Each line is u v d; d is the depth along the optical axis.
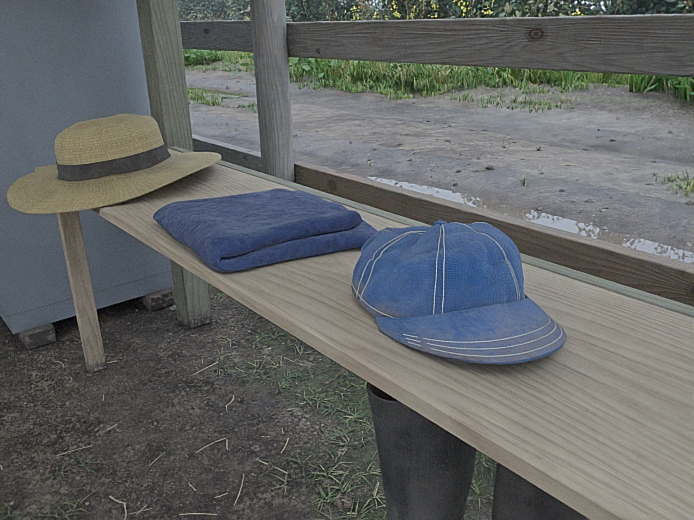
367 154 3.586
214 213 0.832
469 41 1.158
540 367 0.514
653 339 0.553
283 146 1.643
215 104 5.751
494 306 0.548
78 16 1.425
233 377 1.402
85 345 1.400
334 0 12.199
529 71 5.499
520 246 1.182
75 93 1.464
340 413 1.264
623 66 0.949
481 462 1.113
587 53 0.988
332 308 0.626
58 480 1.097
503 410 0.459
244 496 1.049
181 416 1.267
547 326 0.529
